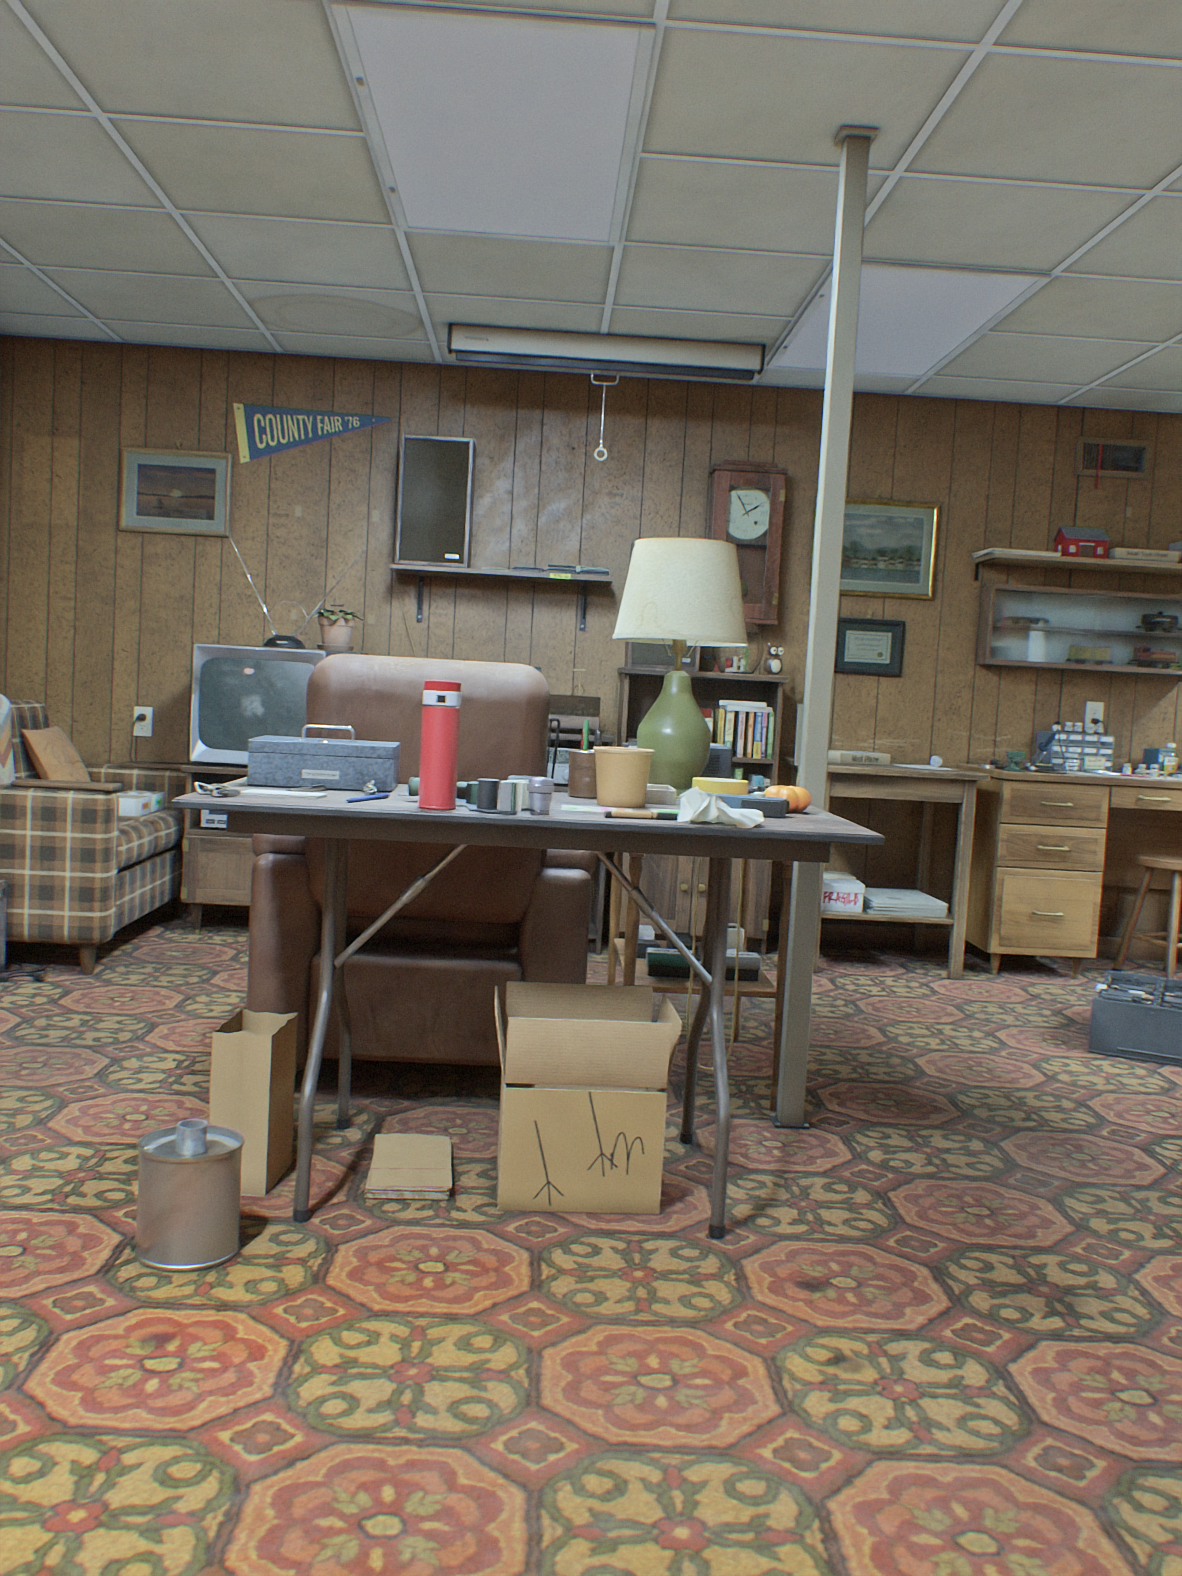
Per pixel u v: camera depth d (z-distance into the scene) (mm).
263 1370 1845
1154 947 5459
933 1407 1846
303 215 3619
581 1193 2466
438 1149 2690
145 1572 1418
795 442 5264
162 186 3461
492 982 3048
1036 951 4908
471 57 2635
